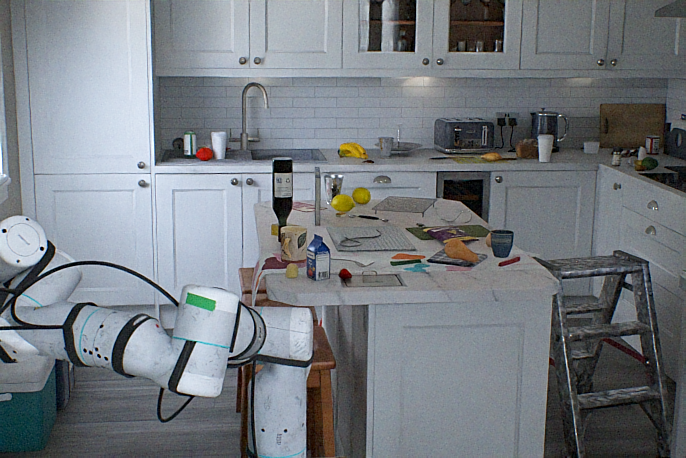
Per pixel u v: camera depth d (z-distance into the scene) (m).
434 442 3.192
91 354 1.748
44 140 5.255
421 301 3.029
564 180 5.629
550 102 6.168
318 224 3.899
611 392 3.928
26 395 3.978
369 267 3.272
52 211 5.339
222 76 5.580
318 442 3.598
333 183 4.278
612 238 5.517
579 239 5.713
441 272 3.232
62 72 5.201
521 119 6.170
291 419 2.112
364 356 3.164
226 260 5.507
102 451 4.041
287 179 3.552
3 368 3.977
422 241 3.663
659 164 5.585
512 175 5.588
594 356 4.350
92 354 1.748
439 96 6.081
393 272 3.226
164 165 5.362
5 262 1.845
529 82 6.127
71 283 1.926
